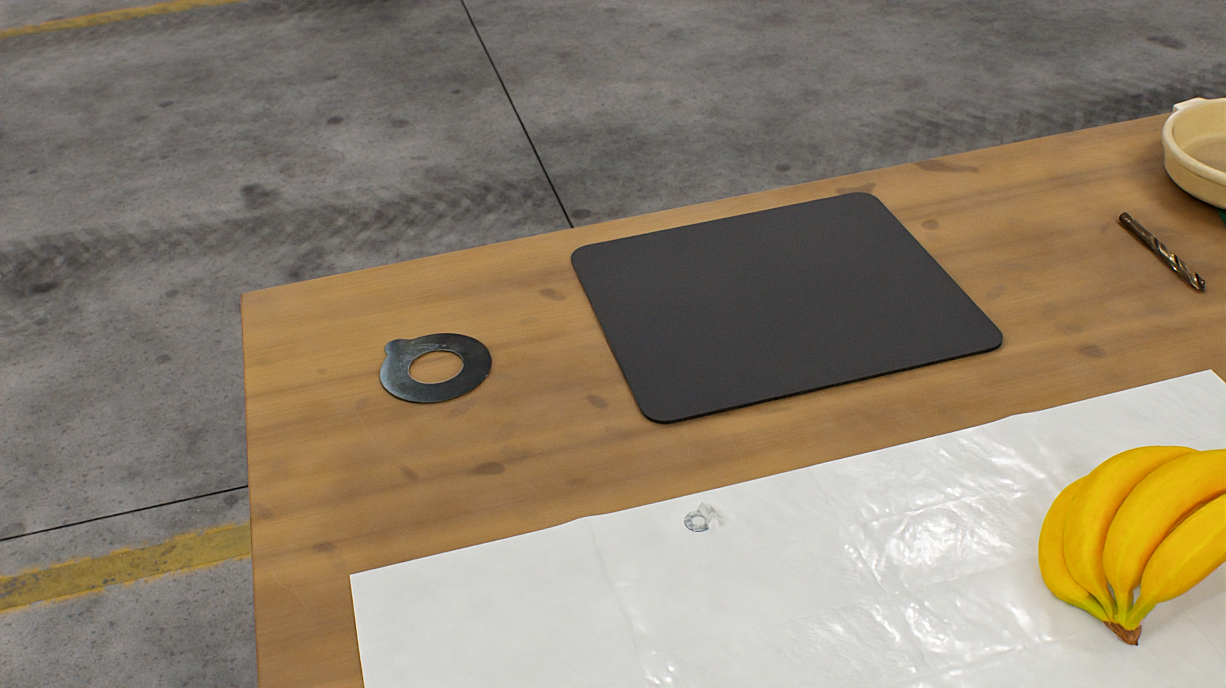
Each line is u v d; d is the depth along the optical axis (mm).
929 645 806
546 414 1029
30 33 4043
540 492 953
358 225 2861
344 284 1214
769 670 800
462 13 3898
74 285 2736
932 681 783
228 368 2440
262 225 2893
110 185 3115
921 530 891
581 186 2936
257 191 3031
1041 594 835
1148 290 1112
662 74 3418
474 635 841
